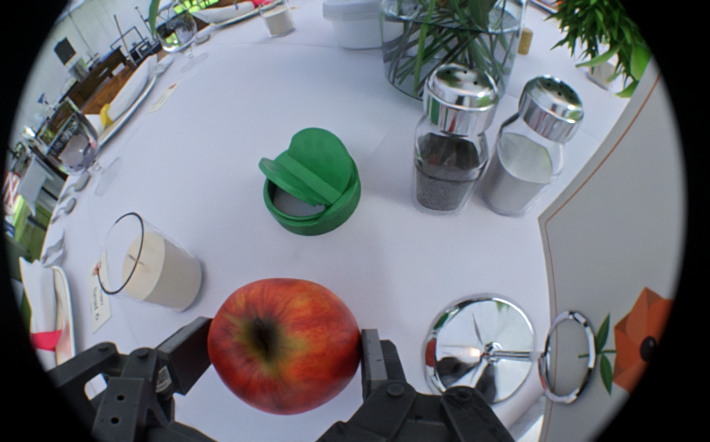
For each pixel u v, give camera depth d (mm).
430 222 152
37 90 1761
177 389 64
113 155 290
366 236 155
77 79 1184
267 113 238
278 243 162
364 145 193
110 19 2901
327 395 75
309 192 142
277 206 177
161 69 454
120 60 1408
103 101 695
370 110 213
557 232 61
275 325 79
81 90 1111
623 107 173
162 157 243
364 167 182
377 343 85
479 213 149
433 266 138
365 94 226
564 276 54
